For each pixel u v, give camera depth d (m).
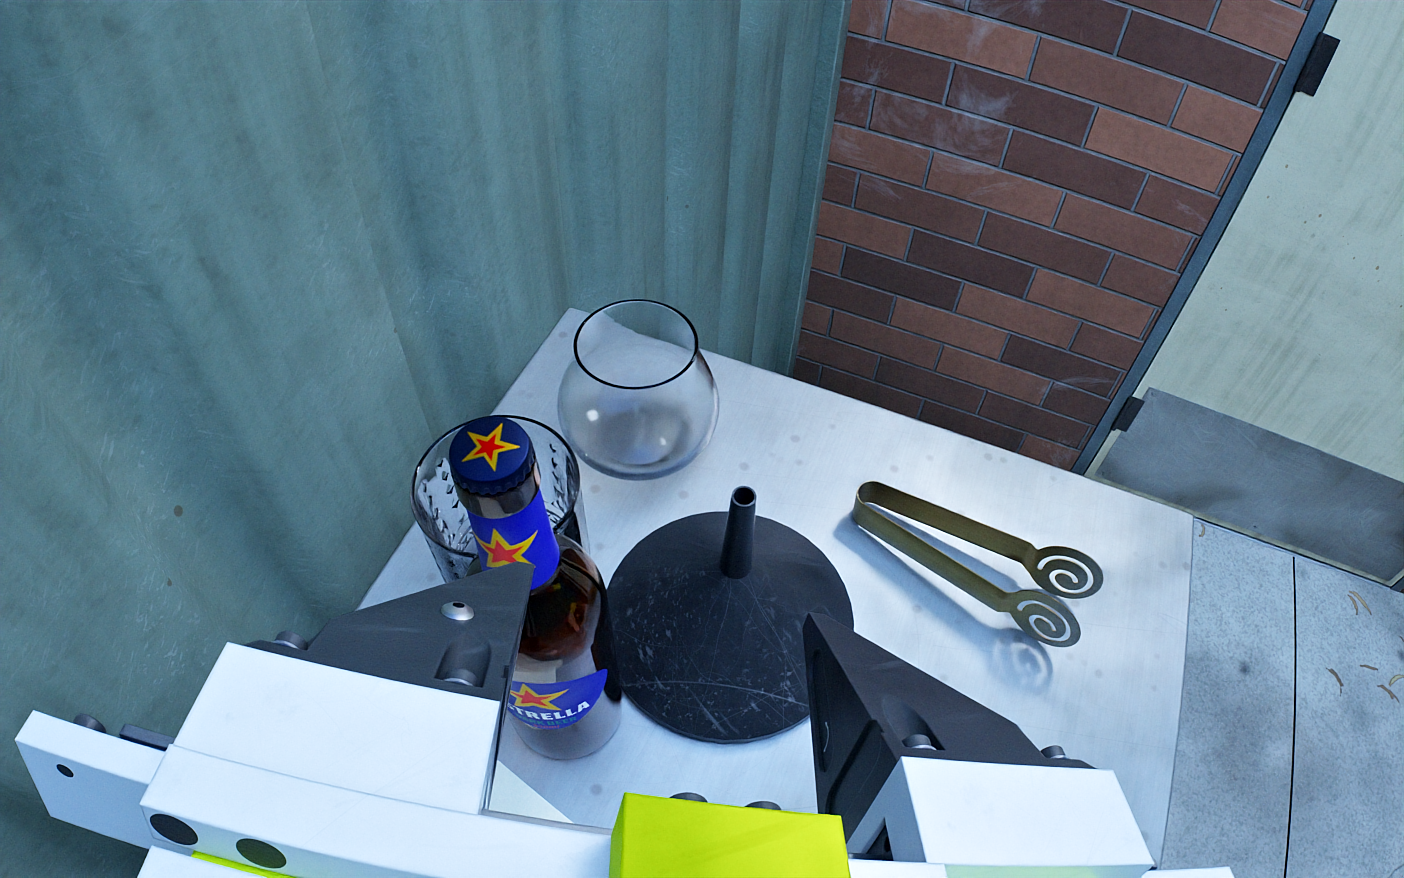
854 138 1.449
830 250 1.654
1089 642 0.468
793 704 0.425
